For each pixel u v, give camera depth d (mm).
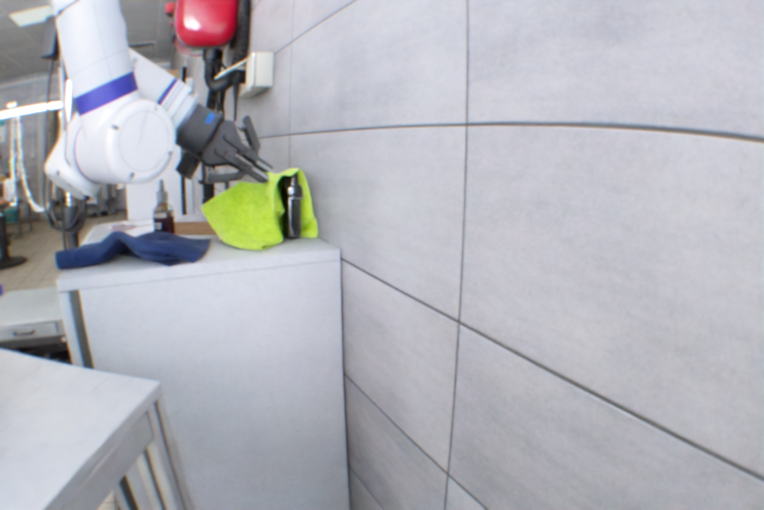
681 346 274
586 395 353
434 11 474
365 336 718
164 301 637
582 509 357
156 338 641
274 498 794
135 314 618
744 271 230
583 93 325
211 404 703
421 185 539
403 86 549
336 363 799
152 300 628
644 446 302
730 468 234
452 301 509
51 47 930
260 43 1160
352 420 811
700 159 249
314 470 823
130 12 4084
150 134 489
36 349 1620
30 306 1669
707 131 241
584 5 305
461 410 513
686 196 263
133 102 464
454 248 496
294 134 932
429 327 555
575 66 327
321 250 744
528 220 397
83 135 487
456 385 517
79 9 387
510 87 393
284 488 800
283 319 736
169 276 635
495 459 464
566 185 354
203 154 699
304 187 811
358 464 816
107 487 342
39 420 351
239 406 728
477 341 477
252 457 756
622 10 277
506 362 439
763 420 215
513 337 428
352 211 713
